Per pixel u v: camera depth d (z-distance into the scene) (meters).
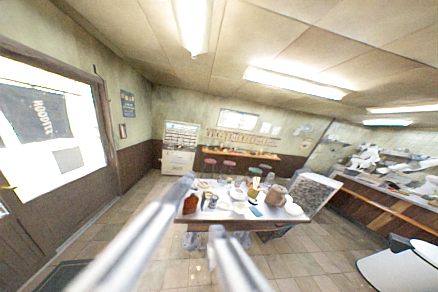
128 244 0.246
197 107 2.252
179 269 0.991
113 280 0.208
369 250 1.442
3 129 4.040
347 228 1.761
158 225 0.318
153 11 0.619
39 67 0.700
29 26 0.597
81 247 1.042
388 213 1.570
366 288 1.052
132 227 0.303
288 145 2.874
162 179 2.358
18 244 0.731
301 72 0.995
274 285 0.978
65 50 0.760
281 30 0.620
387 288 0.992
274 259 1.179
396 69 0.786
